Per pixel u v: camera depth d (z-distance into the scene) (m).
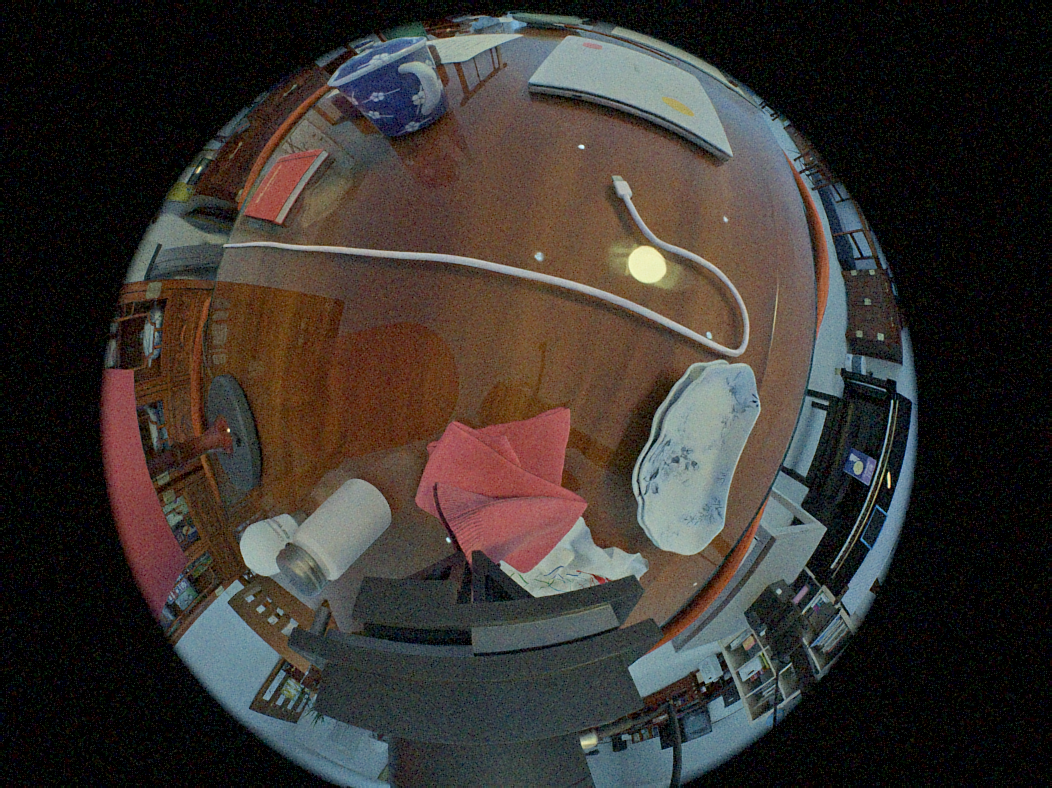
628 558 0.178
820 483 0.543
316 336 0.176
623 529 0.194
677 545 0.161
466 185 0.137
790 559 0.221
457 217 0.146
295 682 0.911
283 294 0.168
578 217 0.139
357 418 0.190
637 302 0.151
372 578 0.061
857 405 0.505
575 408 0.173
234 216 0.374
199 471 0.527
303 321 0.173
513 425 0.167
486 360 0.170
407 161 0.130
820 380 0.772
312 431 0.199
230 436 0.185
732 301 0.139
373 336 0.172
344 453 0.200
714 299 0.141
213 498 0.617
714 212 0.118
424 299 0.163
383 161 0.130
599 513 0.191
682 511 0.163
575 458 0.182
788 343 0.135
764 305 0.133
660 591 0.212
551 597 0.058
